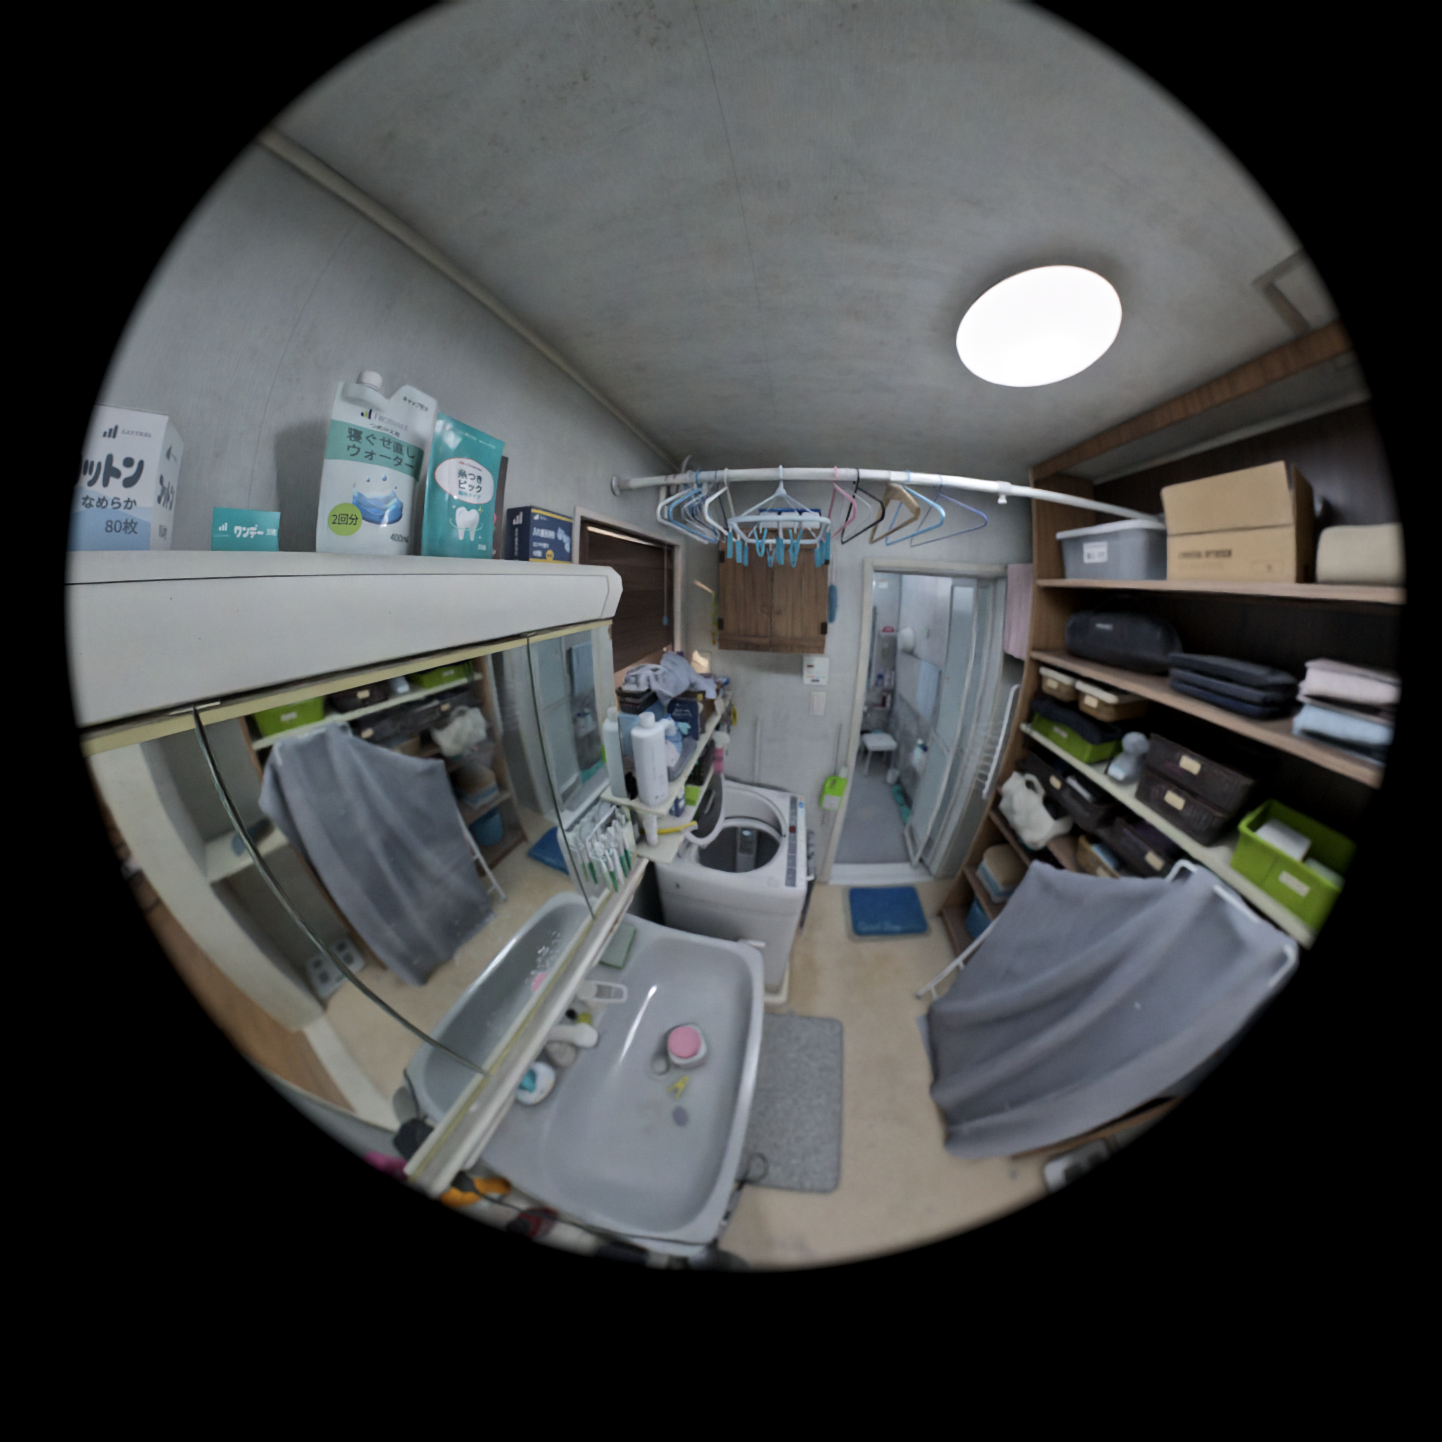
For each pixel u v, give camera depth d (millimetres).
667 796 647
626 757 793
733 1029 369
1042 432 601
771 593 1201
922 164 113
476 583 256
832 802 1288
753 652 1399
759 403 751
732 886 708
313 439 131
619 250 268
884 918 1074
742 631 1234
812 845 1037
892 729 2745
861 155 123
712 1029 371
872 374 569
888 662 2893
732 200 203
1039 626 868
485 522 291
